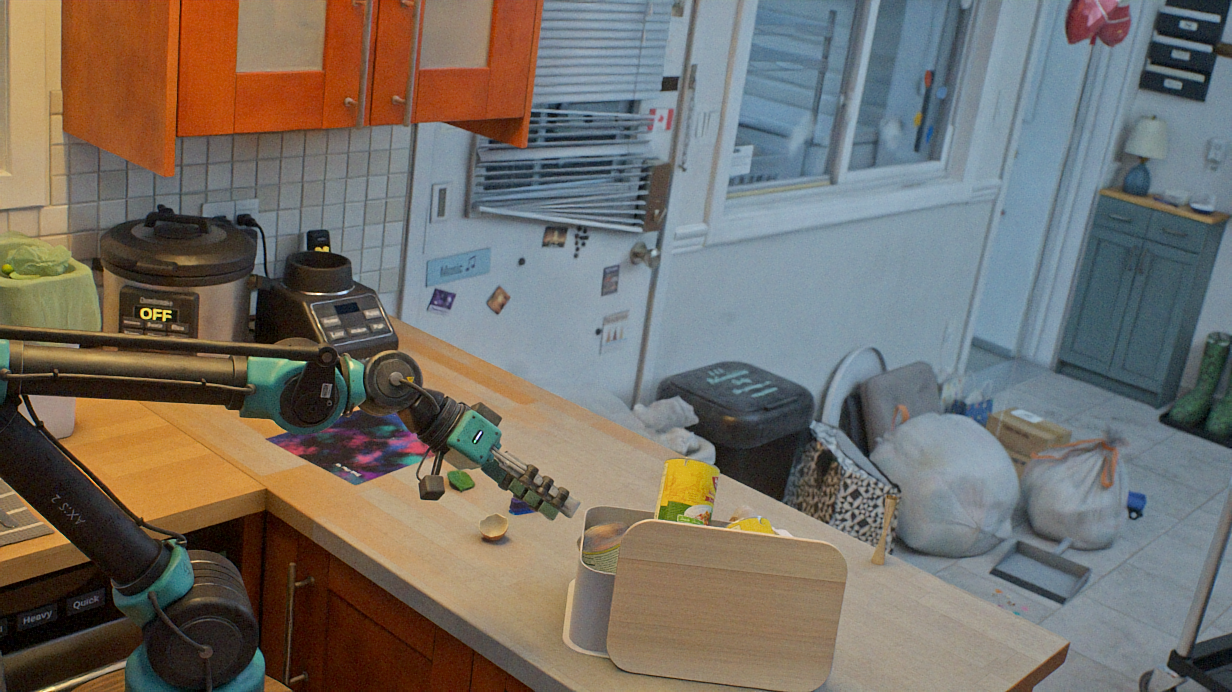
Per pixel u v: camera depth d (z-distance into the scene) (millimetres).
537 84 3008
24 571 1732
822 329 4379
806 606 1645
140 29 2028
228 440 2124
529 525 1991
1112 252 5692
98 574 1864
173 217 2251
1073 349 5884
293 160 2620
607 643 1651
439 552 1879
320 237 2677
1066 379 5915
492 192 3031
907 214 4552
